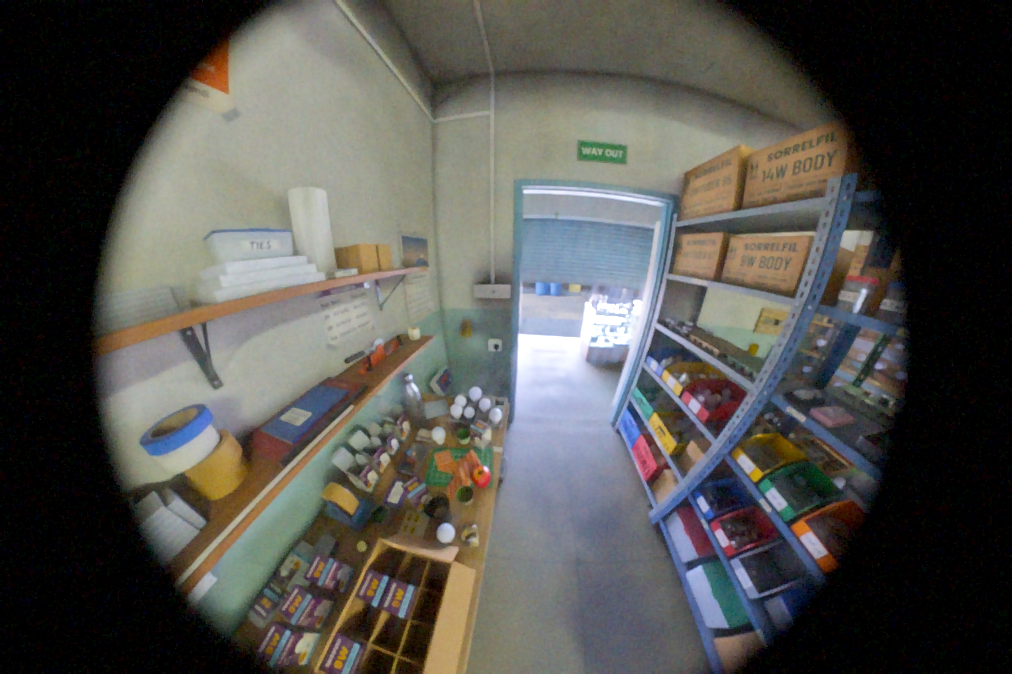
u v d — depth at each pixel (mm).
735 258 643
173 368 177
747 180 496
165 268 154
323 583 247
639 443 1306
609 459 1467
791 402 389
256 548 254
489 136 991
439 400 1087
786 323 413
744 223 667
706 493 678
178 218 157
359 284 696
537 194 2808
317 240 396
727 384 885
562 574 762
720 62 416
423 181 1032
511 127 952
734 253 645
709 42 352
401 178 830
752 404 526
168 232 148
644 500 1095
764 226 610
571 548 888
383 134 631
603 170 988
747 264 583
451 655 194
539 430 1830
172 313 134
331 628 211
